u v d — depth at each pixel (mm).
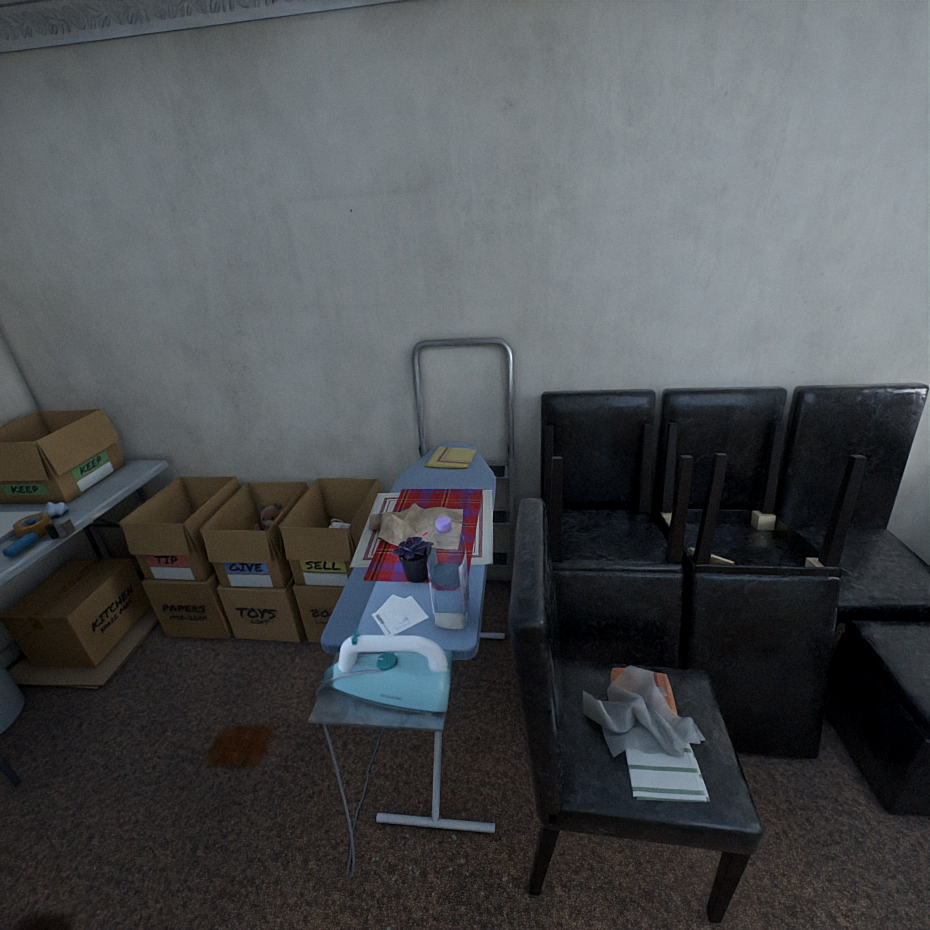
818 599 1551
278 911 1396
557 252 1841
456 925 1343
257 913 1395
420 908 1381
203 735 1897
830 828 1490
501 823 1559
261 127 1763
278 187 1847
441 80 1641
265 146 1789
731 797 1149
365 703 993
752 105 1579
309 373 2179
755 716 1655
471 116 1677
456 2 1545
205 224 1938
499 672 2068
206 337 2156
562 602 1662
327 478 2356
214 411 2323
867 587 1714
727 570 1579
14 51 1741
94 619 2202
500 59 1598
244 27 1635
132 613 2422
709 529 1550
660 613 1629
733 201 1704
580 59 1575
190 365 2227
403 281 1953
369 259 1929
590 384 2058
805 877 1388
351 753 1795
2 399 2265
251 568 2124
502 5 1536
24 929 1395
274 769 1760
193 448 2433
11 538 1864
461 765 1731
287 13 1600
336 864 1489
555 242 1826
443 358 2079
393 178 1790
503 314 1967
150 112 1781
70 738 1921
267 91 1711
